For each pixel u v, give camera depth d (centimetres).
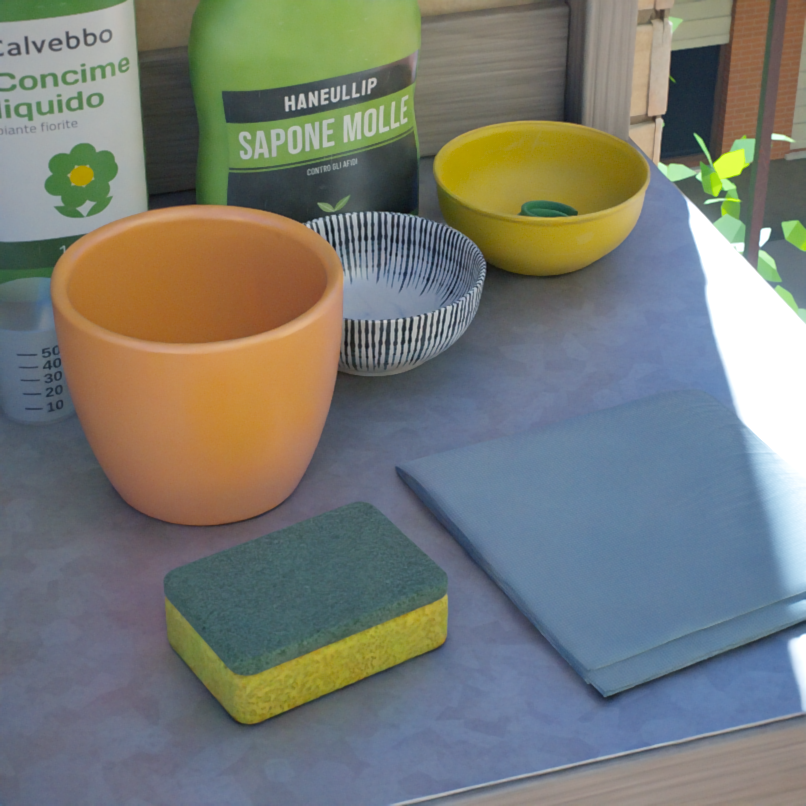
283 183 102.3
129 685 79.0
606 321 101.6
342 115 101.9
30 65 95.7
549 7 113.9
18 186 98.8
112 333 81.2
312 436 86.8
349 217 101.6
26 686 78.9
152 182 111.9
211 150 101.7
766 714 77.8
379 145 104.0
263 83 99.1
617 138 108.2
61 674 79.5
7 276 101.6
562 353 99.1
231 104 99.5
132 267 90.0
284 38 98.3
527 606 82.2
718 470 90.1
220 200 102.5
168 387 81.4
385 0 100.3
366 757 75.8
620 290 104.1
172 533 87.1
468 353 99.1
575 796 75.9
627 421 93.2
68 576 84.6
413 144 105.9
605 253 104.2
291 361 82.5
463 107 115.4
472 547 85.4
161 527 87.4
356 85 101.3
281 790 74.3
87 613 82.6
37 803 73.7
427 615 79.5
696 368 98.1
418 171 107.4
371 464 91.3
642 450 91.3
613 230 102.8
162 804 73.7
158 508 86.7
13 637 81.4
